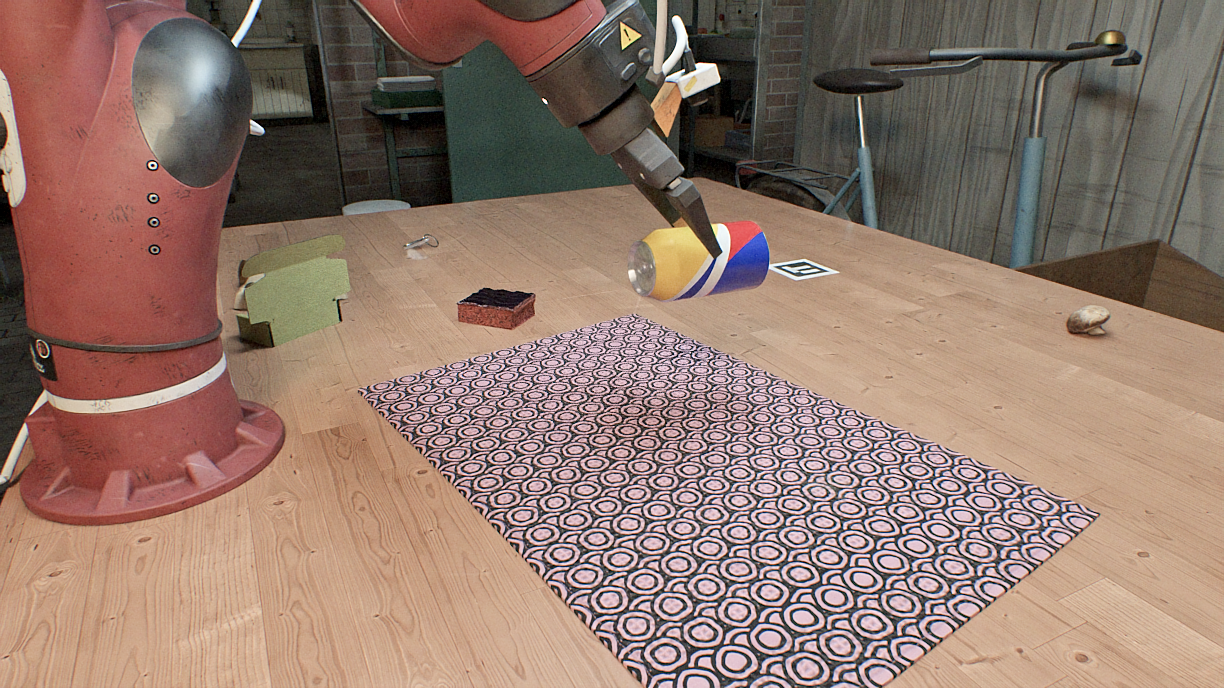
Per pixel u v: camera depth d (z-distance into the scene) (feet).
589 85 1.982
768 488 2.161
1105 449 2.362
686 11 30.416
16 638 1.671
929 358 3.002
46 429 2.112
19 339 9.720
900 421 2.535
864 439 2.408
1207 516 2.044
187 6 15.309
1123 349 3.068
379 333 3.286
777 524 2.007
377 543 1.963
